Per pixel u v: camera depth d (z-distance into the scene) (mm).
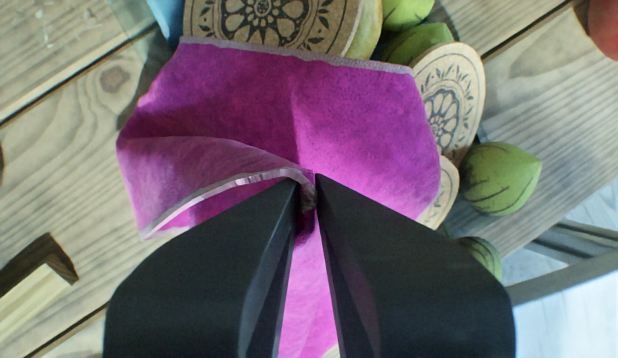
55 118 308
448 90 284
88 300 320
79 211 315
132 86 313
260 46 247
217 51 259
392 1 270
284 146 248
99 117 312
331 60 232
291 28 244
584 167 357
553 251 634
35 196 311
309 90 237
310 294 228
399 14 275
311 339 325
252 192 246
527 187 296
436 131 294
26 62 303
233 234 97
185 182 208
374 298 73
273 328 111
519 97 346
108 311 72
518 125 348
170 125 296
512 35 370
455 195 316
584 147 356
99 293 321
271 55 244
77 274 318
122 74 311
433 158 258
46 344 333
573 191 357
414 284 76
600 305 461
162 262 84
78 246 316
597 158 358
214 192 171
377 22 263
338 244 106
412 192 268
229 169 176
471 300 72
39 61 304
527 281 502
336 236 108
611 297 462
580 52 349
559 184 355
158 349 71
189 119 279
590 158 357
